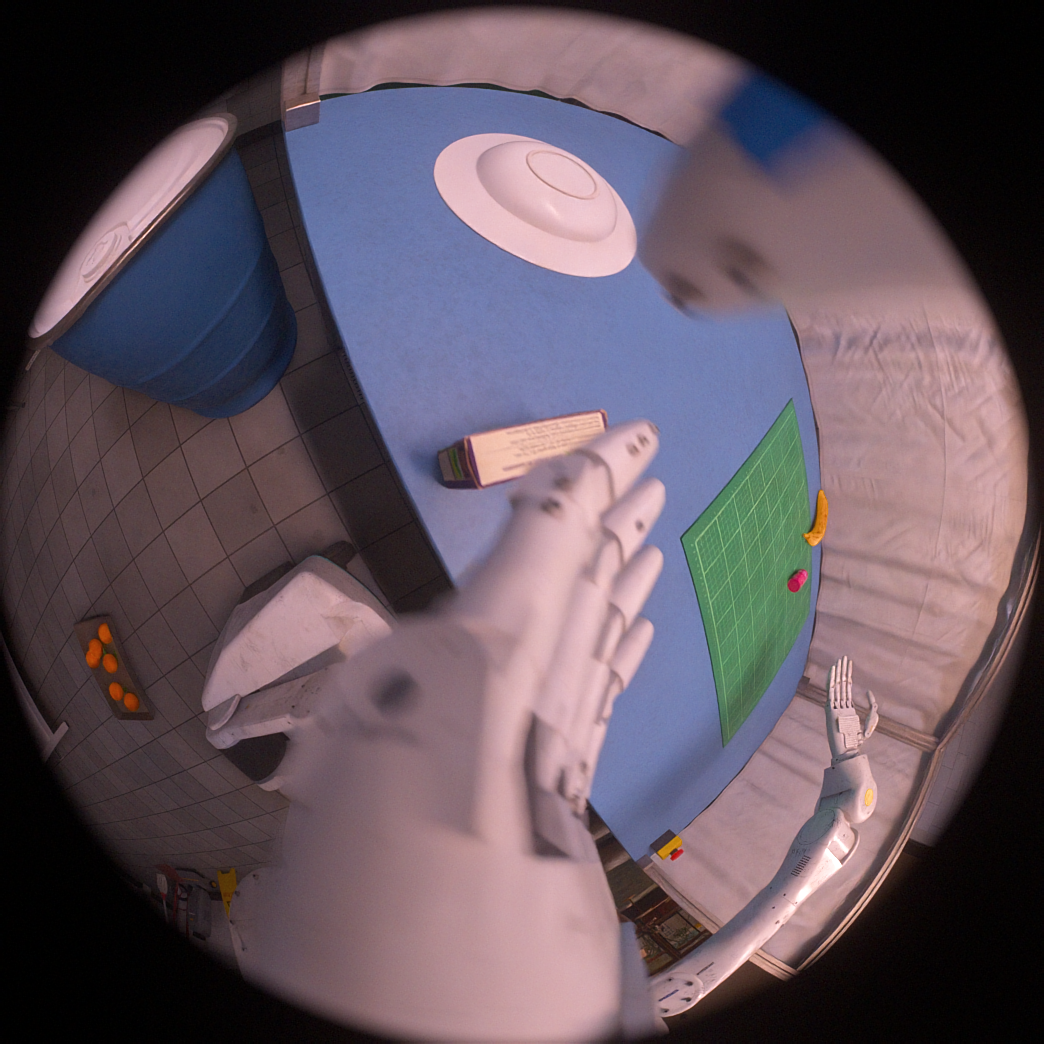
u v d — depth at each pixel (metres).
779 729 0.733
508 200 0.179
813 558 0.586
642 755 0.376
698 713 0.423
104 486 0.476
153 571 0.619
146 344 0.211
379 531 0.949
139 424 0.530
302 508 0.842
